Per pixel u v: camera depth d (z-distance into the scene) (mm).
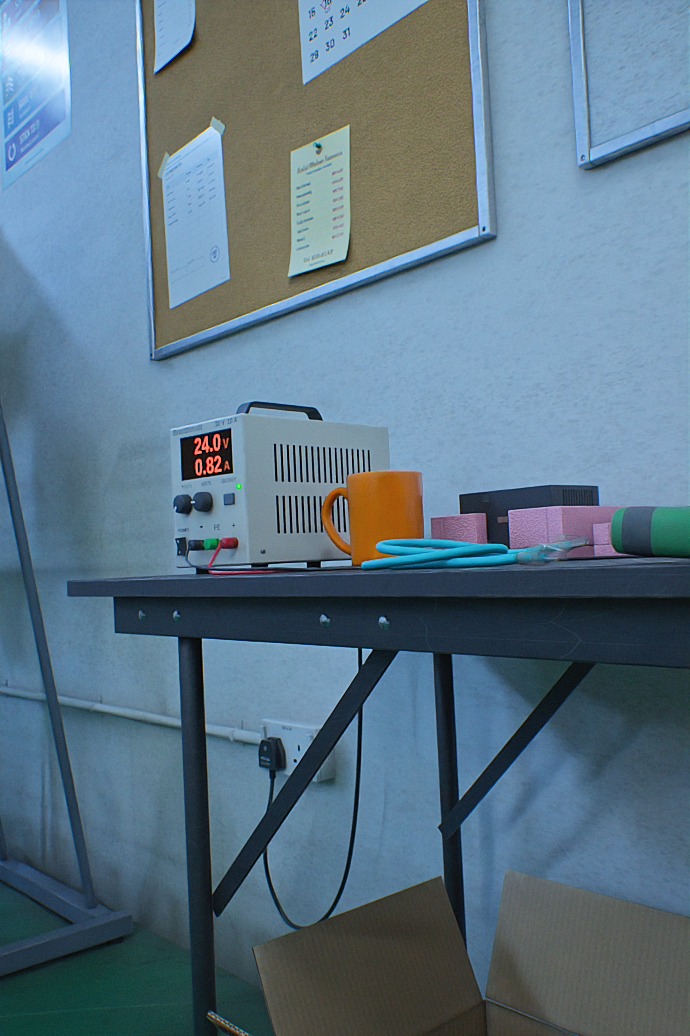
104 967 1825
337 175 1501
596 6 1141
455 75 1313
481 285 1297
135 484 2028
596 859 1168
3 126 2549
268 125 1638
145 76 1954
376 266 1428
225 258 1740
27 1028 1595
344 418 1514
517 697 1258
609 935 1041
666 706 1095
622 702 1138
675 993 971
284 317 1630
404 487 955
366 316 1473
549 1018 1059
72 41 2233
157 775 1971
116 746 2105
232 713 1761
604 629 576
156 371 1957
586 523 960
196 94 1809
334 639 766
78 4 2207
